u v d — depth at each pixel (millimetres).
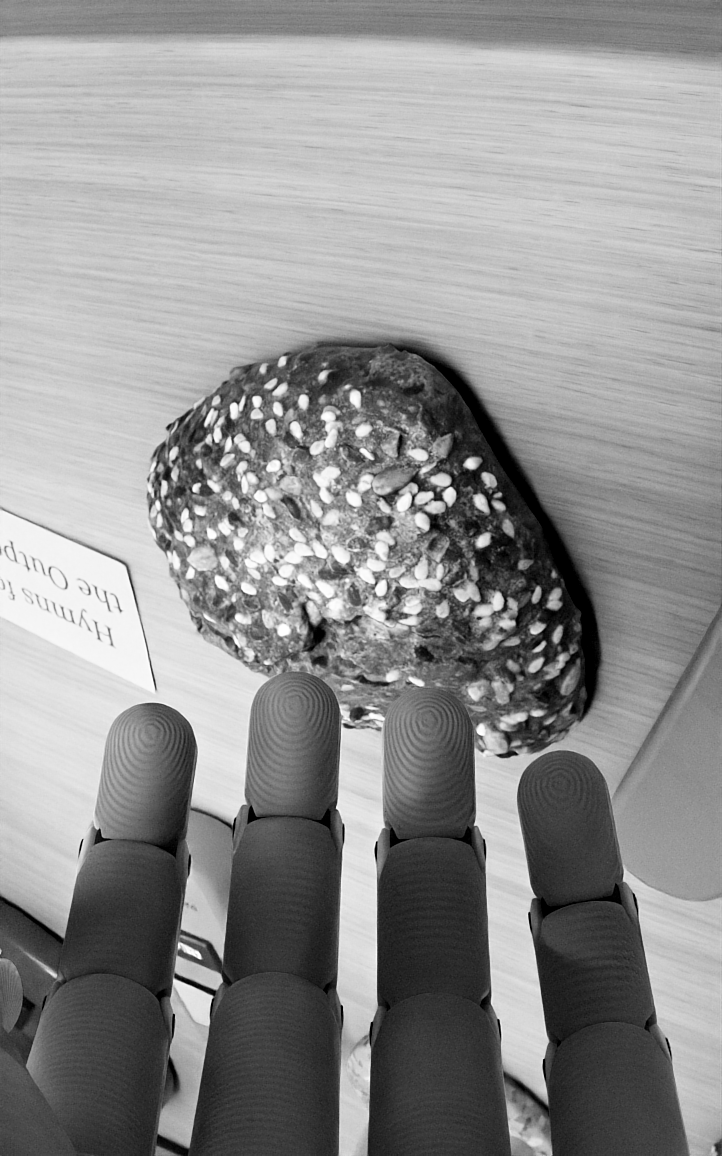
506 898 377
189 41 253
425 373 257
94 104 276
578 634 280
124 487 359
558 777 164
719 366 230
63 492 378
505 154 228
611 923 155
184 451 291
